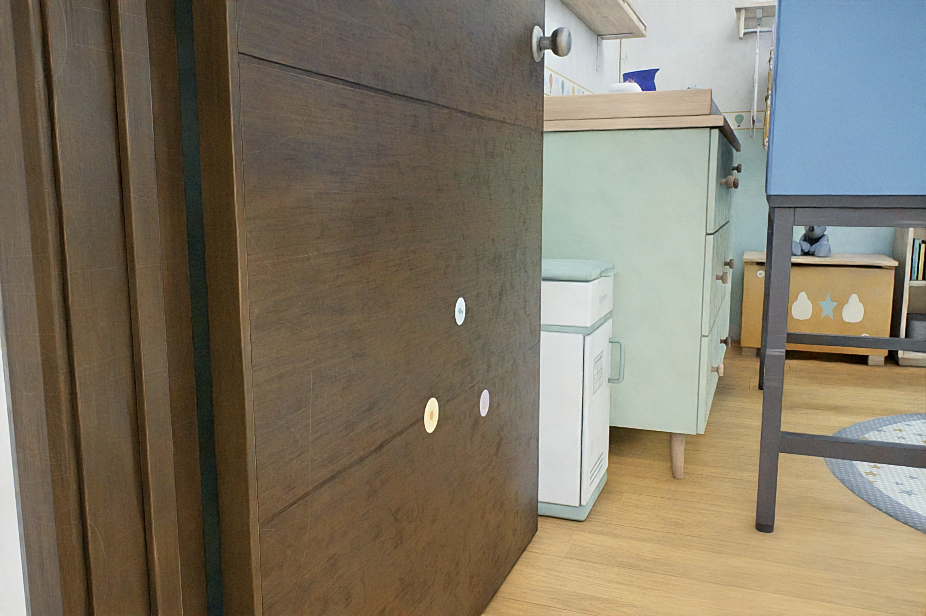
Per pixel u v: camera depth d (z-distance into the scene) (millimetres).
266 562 725
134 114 594
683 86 3723
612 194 1903
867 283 3202
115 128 590
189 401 684
